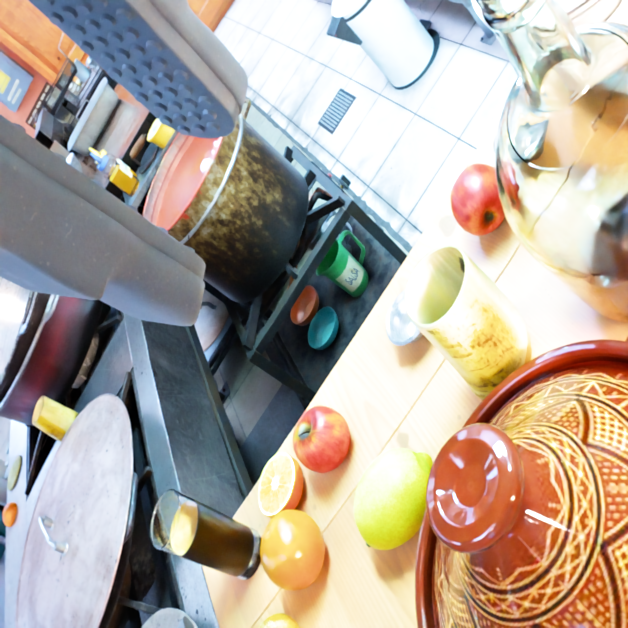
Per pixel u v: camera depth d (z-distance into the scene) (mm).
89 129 2584
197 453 1209
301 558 630
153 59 103
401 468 569
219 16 5279
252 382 2588
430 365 677
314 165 1947
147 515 1283
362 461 695
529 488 342
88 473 1194
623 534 335
